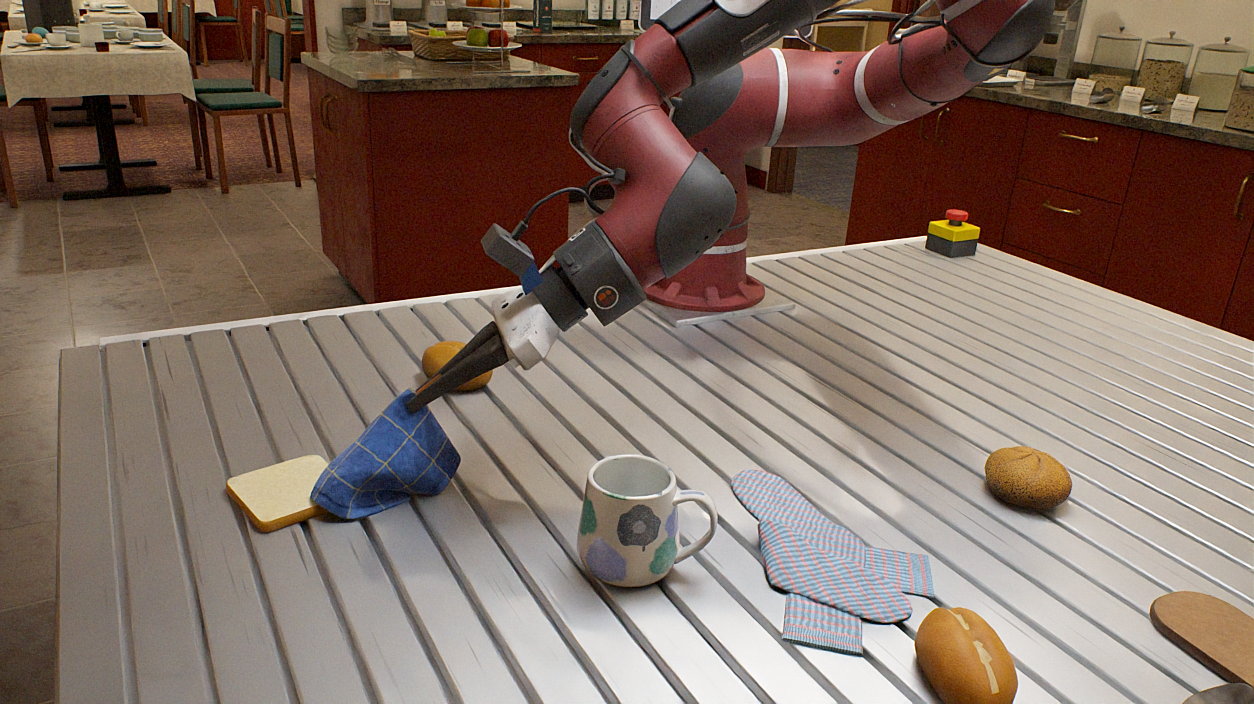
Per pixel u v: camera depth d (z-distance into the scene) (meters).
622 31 5.231
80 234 4.403
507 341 0.882
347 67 3.310
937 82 1.079
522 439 1.081
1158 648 0.794
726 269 1.476
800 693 0.728
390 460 0.922
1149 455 1.112
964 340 1.425
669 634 0.784
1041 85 3.747
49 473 2.487
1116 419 1.197
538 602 0.834
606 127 0.914
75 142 6.239
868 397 1.225
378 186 3.223
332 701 0.699
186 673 0.718
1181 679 0.762
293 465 0.981
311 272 4.051
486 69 3.424
